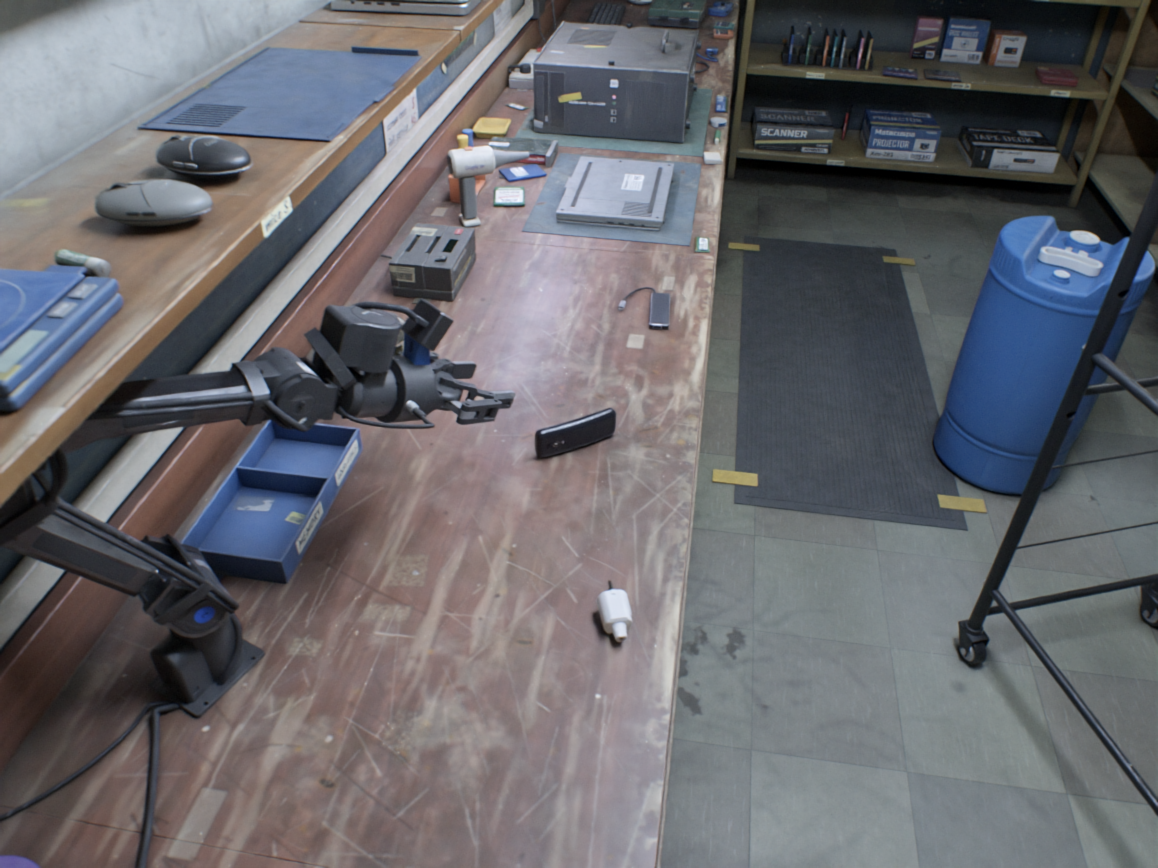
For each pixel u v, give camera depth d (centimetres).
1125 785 171.3
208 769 90.6
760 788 170.1
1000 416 224.3
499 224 193.0
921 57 391.0
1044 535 226.1
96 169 90.1
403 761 91.9
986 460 233.6
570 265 178.6
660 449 133.0
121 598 106.9
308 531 115.3
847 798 168.7
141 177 88.6
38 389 59.5
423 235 172.2
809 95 418.1
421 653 102.8
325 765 91.3
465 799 88.7
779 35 404.2
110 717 95.1
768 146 399.0
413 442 133.3
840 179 408.5
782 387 275.3
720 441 254.3
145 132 98.6
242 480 123.4
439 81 212.7
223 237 78.3
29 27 85.8
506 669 101.2
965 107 410.1
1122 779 172.3
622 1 360.3
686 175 216.0
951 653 196.2
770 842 161.7
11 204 83.3
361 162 171.5
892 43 398.6
